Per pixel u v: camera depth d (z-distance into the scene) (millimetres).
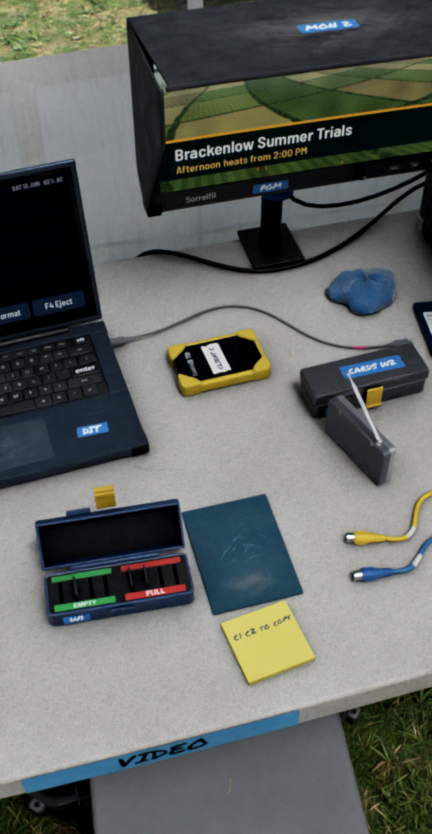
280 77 1142
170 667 1005
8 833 1578
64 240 1264
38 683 993
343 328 1354
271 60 992
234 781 1208
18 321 1297
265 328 1355
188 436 1221
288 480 1173
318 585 1072
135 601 1030
